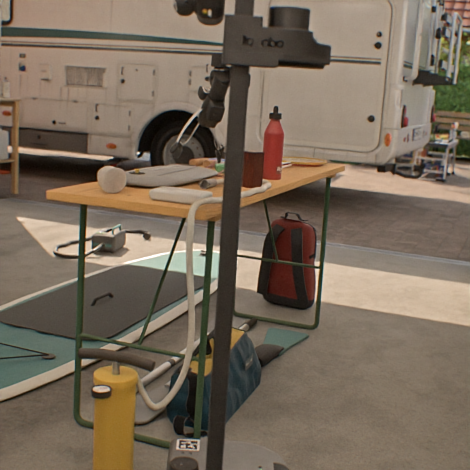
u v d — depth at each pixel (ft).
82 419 7.881
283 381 9.453
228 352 5.374
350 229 20.048
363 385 9.483
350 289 14.019
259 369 9.277
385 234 19.671
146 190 7.479
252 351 9.226
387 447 7.850
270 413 8.504
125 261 15.009
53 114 24.923
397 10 20.337
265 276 12.439
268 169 8.887
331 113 21.504
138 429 7.902
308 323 11.842
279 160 8.887
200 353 7.219
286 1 21.439
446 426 8.434
